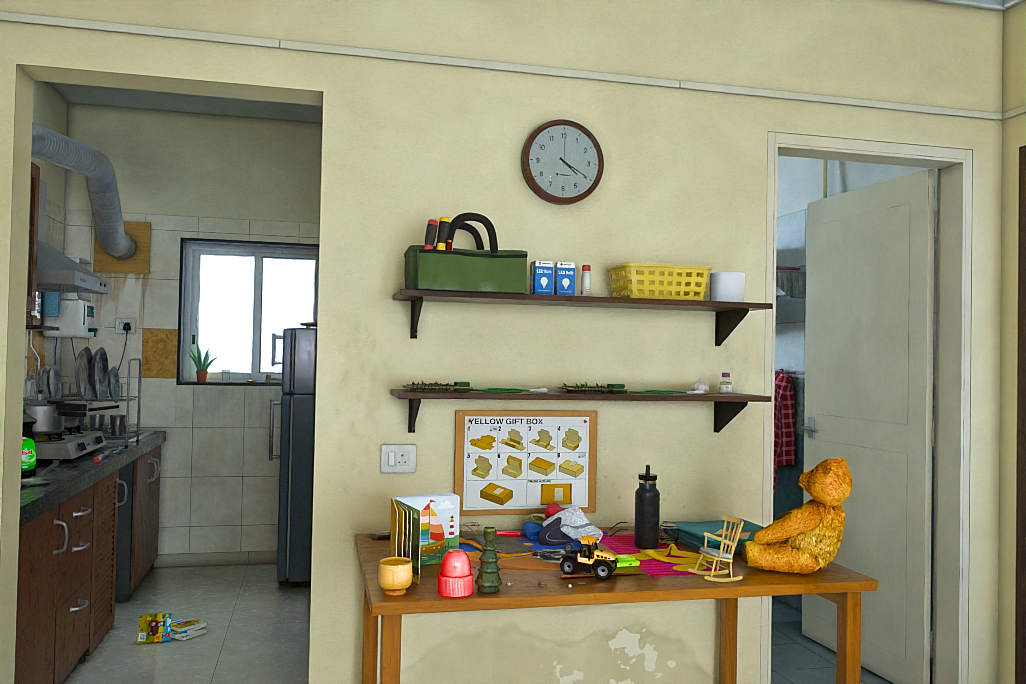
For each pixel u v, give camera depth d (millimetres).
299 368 4679
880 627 3499
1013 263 3129
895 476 3436
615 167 2839
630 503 2833
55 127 4748
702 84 2905
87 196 4997
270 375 5248
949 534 3179
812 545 2183
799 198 4531
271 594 4529
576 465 2779
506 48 2759
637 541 2474
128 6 2497
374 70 2660
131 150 5056
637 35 2865
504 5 2760
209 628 3952
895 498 3433
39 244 3636
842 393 3774
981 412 3157
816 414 3956
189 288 5220
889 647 3445
